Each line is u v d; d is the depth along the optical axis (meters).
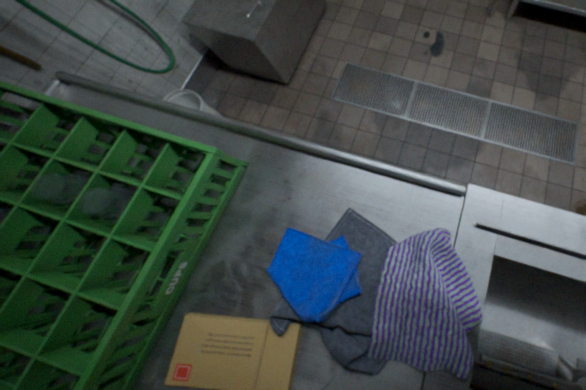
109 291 0.428
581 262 0.514
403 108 1.549
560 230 0.531
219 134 0.571
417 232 0.522
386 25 1.724
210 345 0.446
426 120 1.531
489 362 0.483
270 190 0.539
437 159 1.464
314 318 0.430
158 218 0.517
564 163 1.476
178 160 0.552
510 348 0.562
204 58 1.497
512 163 1.468
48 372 0.395
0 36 0.815
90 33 1.011
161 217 0.518
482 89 1.602
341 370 0.452
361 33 1.700
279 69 1.443
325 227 0.520
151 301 0.469
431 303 0.442
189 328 0.453
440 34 1.712
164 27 1.256
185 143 0.459
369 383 0.448
